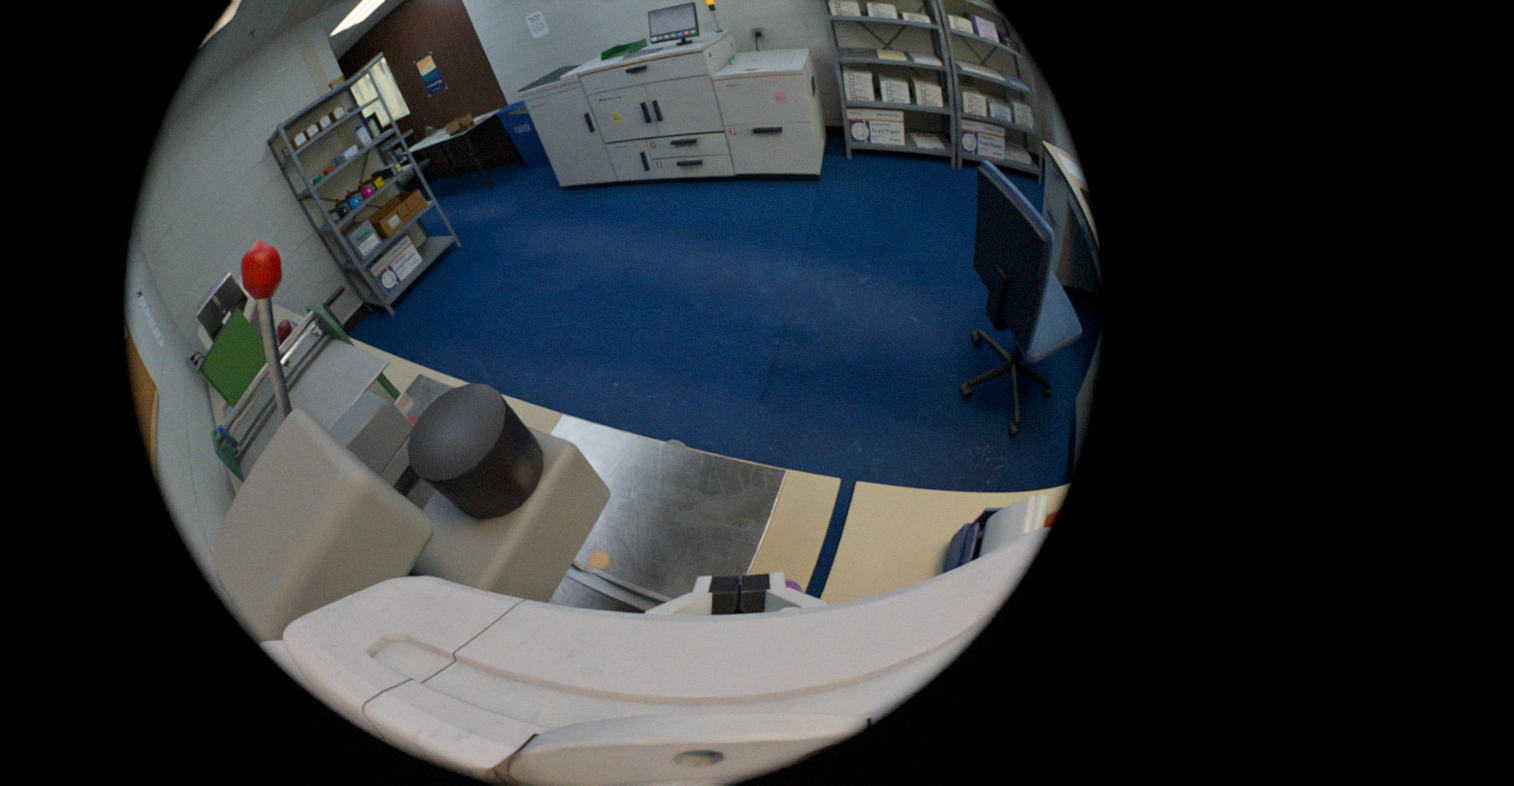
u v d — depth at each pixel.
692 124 2.819
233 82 1.890
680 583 0.410
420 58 4.534
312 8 2.113
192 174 1.795
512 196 4.266
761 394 1.673
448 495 0.267
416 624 0.075
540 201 3.898
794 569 0.451
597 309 2.429
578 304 2.521
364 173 3.266
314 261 2.978
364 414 0.610
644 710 0.050
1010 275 0.843
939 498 0.425
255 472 0.185
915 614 0.055
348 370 0.928
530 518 0.283
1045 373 1.074
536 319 2.545
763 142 2.658
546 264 2.987
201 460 0.807
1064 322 0.768
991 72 1.672
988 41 1.426
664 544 0.453
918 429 1.276
